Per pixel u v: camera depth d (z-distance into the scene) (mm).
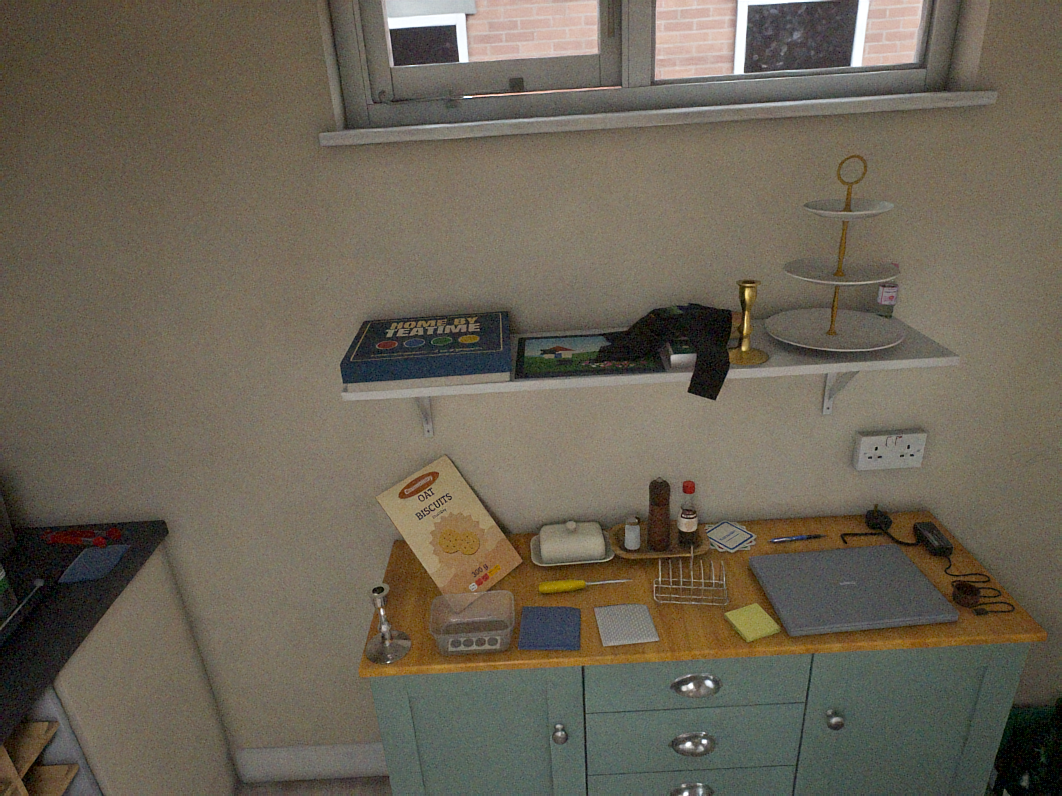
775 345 1322
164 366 1504
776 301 1461
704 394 1237
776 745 1433
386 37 1347
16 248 1397
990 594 1397
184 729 1735
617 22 1339
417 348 1256
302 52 1260
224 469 1610
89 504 1644
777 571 1464
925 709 1407
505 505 1659
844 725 1423
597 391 1540
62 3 1224
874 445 1572
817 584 1420
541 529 1594
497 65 1368
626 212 1382
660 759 1446
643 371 1233
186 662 1762
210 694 1876
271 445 1586
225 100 1291
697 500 1659
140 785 1539
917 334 1332
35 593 1429
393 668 1311
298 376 1517
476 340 1277
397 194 1363
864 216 1188
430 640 1371
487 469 1618
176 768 1688
